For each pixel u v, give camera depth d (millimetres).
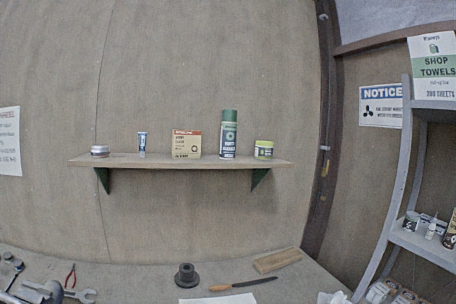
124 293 641
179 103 826
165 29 748
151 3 701
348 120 1083
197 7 768
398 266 609
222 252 1006
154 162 624
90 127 722
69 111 678
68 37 607
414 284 463
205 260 984
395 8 547
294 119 1010
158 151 831
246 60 882
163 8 723
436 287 317
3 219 578
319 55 1009
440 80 289
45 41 562
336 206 1166
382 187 823
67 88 657
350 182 1064
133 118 777
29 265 546
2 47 442
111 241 817
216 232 974
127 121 771
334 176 1196
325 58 1093
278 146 1003
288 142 1019
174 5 735
